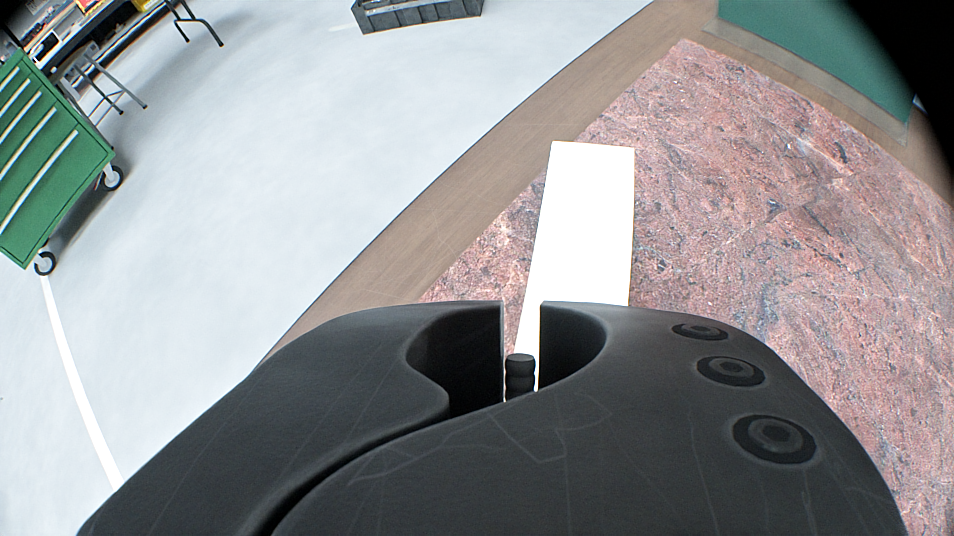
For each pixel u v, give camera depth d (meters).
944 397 0.174
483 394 0.096
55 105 1.366
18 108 1.225
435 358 0.076
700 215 0.264
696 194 0.270
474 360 0.090
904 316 0.200
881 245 0.220
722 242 0.254
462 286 0.287
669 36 0.339
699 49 0.321
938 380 0.179
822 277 0.228
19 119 1.260
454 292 0.287
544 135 0.321
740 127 0.281
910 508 0.164
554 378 0.093
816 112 0.269
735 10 0.311
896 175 0.230
